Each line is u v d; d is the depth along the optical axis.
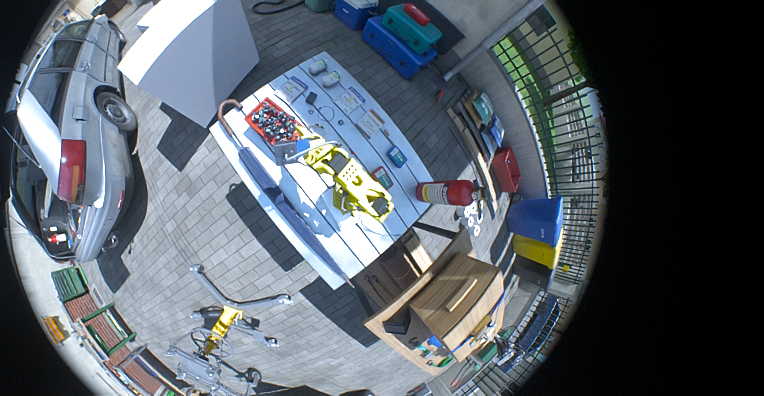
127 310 1.087
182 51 0.599
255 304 1.085
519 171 1.054
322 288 1.198
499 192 1.270
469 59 0.903
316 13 1.428
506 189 1.161
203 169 1.272
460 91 1.368
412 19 0.882
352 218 0.542
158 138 1.294
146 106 1.326
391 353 1.105
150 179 1.260
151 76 0.530
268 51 1.369
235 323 0.957
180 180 1.262
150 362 0.958
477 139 1.230
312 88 0.599
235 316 1.012
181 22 0.511
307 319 1.168
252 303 1.102
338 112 0.591
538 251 0.650
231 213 1.245
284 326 1.158
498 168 1.198
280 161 0.310
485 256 1.202
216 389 0.374
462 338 0.219
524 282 1.008
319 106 0.592
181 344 1.083
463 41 0.864
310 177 0.571
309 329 1.156
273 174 0.571
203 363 0.420
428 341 0.438
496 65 0.837
